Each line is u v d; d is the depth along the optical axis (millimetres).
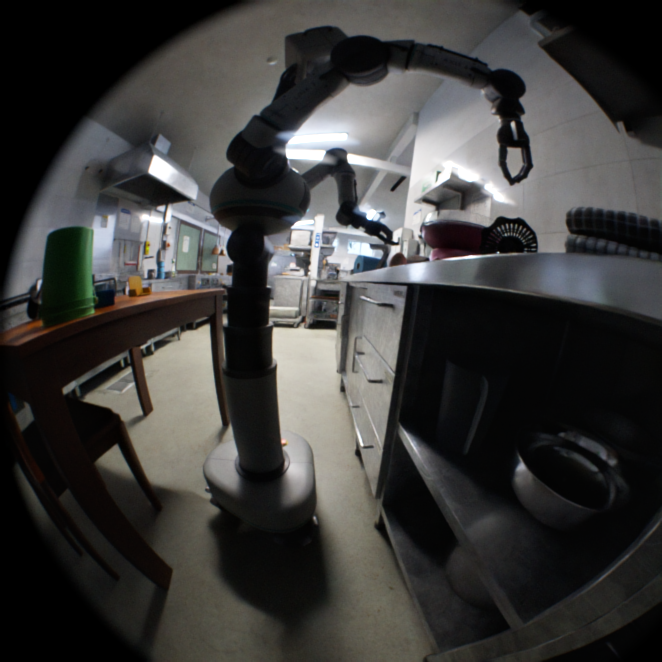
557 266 143
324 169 568
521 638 106
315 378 2023
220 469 577
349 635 334
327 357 2620
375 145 2886
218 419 1197
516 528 277
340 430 1349
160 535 421
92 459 263
